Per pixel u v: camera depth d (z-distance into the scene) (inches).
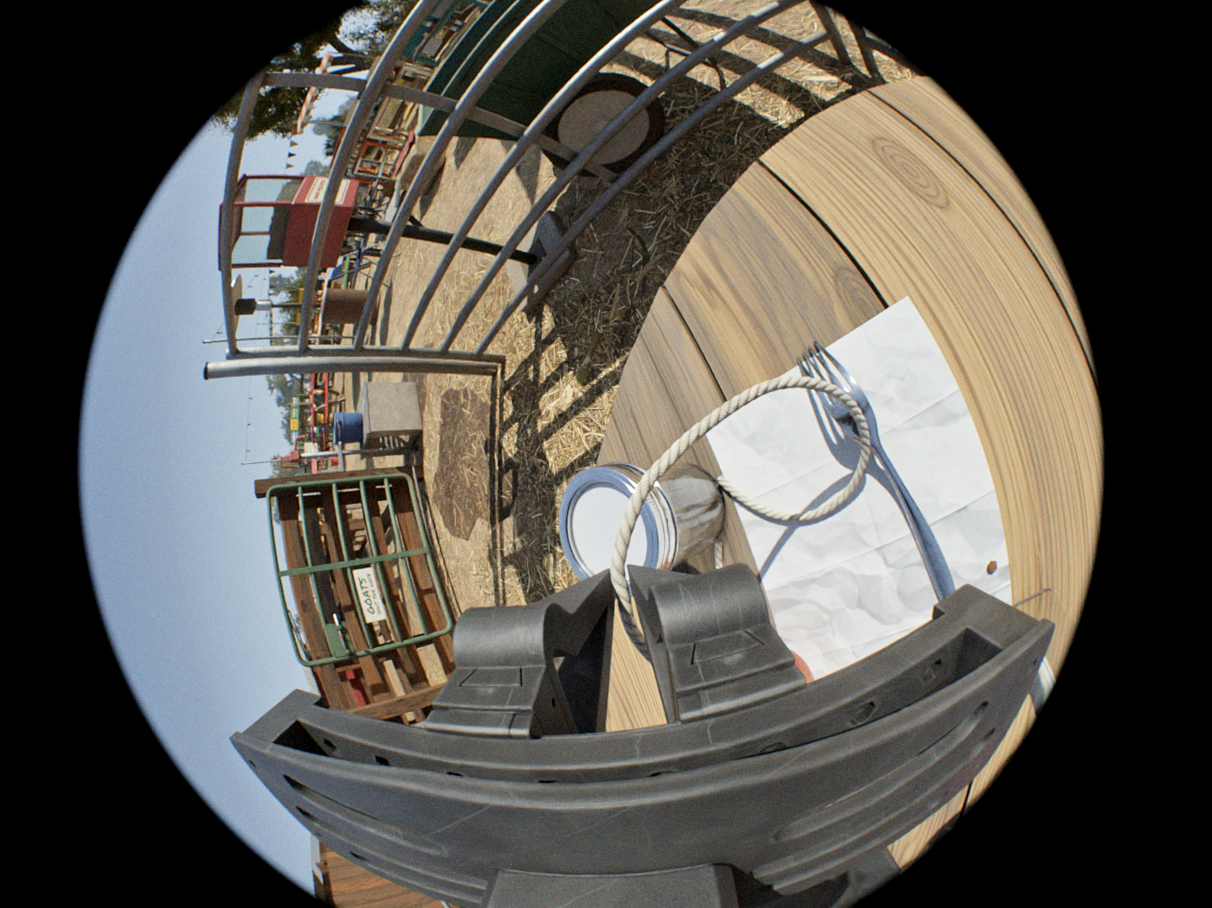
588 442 47.62
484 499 69.12
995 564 3.77
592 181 42.86
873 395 6.16
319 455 76.80
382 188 199.33
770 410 8.10
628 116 23.14
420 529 86.53
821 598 7.24
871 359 6.08
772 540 8.25
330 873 29.26
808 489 7.53
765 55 18.86
